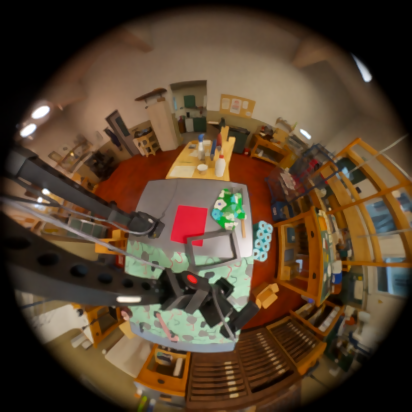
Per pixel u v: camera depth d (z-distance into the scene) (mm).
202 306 101
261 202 1525
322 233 410
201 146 507
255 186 1670
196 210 415
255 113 973
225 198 437
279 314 617
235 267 329
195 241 363
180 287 94
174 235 365
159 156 2021
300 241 1114
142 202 419
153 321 157
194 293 97
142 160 1999
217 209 409
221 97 726
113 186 1555
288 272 835
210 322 68
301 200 1146
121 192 1465
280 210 1433
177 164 606
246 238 381
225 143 376
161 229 356
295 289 480
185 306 95
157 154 2088
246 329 547
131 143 1668
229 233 368
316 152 1066
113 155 1672
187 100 1411
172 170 575
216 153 459
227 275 314
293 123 768
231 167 1844
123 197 1409
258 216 1409
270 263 1100
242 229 392
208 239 372
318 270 316
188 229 380
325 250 337
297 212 1372
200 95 1303
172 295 75
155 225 313
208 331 169
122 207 1309
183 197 441
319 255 365
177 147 2234
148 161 1939
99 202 75
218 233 366
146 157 2062
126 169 1858
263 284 918
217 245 365
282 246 1044
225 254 351
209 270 320
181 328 166
